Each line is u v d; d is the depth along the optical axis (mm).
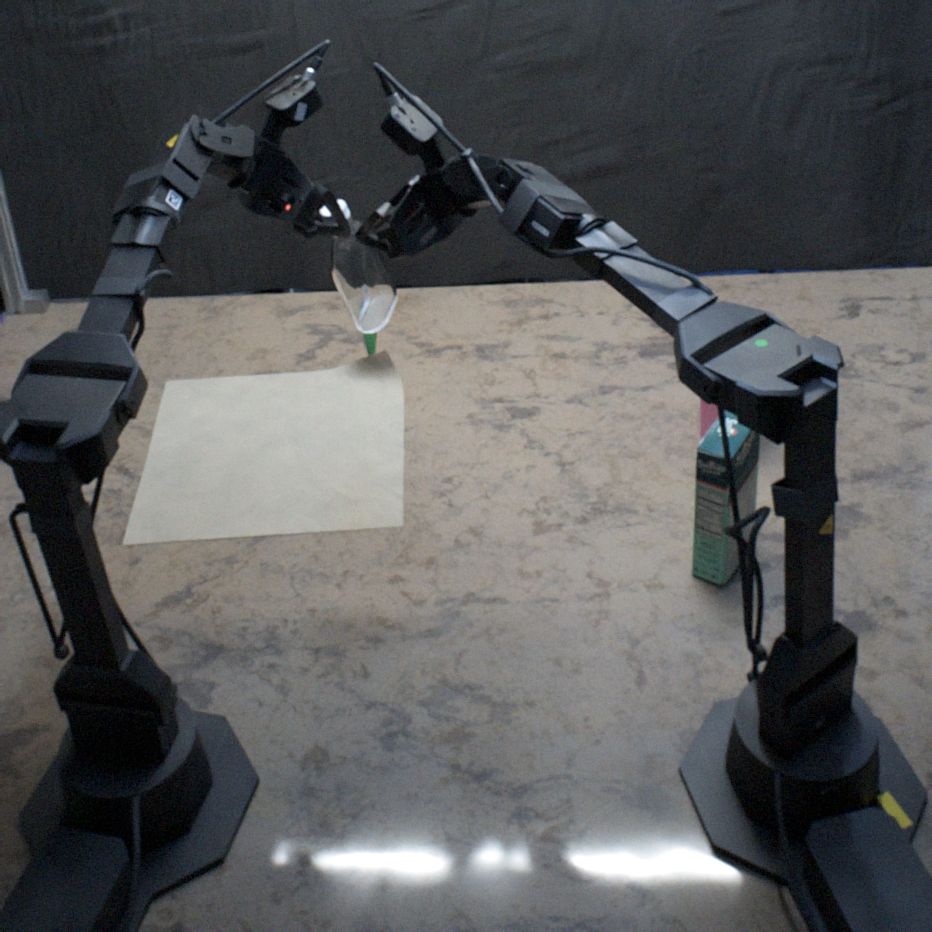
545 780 1241
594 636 1395
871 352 1822
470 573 1488
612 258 1175
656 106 1911
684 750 1261
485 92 1908
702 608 1421
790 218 1989
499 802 1222
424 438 1710
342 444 1706
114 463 1701
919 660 1342
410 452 1686
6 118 1938
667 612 1419
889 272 2004
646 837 1182
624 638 1390
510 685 1343
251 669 1382
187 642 1420
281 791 1247
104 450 1036
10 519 1099
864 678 1325
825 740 1165
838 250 2003
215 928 1129
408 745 1285
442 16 1852
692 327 1100
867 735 1167
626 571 1477
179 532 1575
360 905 1140
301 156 1952
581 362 1841
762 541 1506
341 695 1344
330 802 1233
